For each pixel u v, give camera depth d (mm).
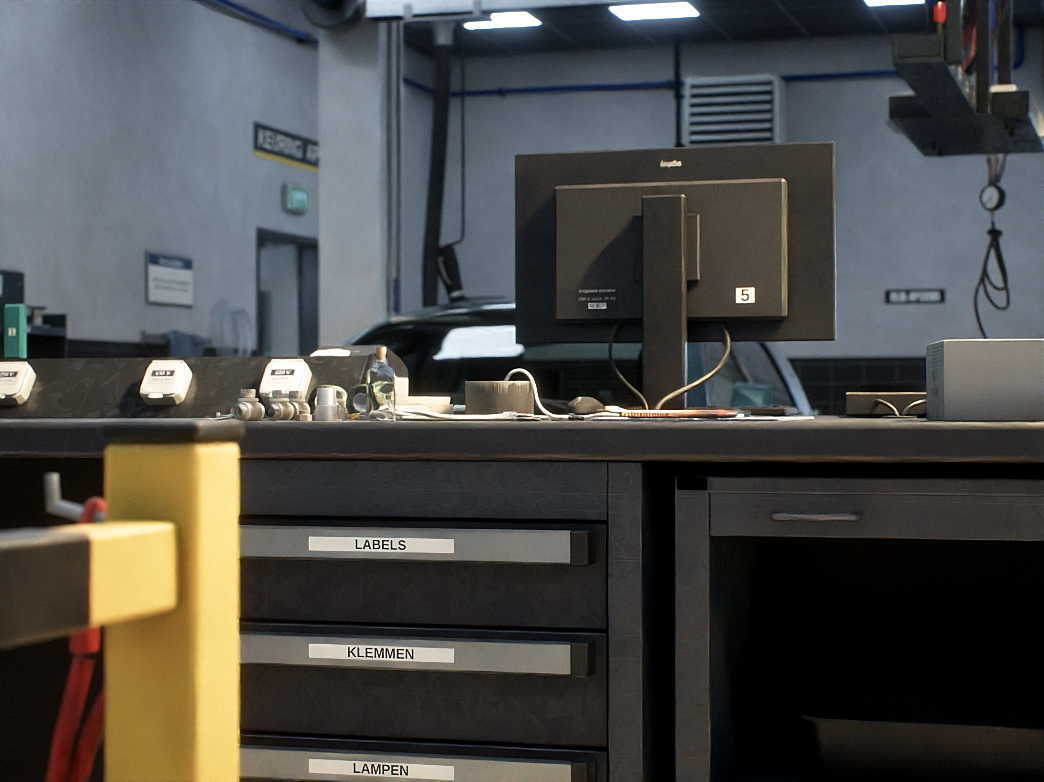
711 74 16295
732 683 2734
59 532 1058
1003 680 3041
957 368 2524
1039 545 3028
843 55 15995
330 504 2728
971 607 3055
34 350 10738
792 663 3129
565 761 2606
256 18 13440
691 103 15704
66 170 11231
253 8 13577
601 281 3447
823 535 2550
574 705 2640
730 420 2611
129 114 11926
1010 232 15619
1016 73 15616
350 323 11809
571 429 2620
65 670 3554
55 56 11124
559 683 2646
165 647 1174
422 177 16703
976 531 2498
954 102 5817
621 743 2610
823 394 16012
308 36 14211
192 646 1170
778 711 3084
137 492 1180
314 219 14549
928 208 15798
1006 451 2463
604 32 15851
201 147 12826
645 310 3388
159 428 1174
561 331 3494
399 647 2666
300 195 14197
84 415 3530
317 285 14728
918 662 3076
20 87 10779
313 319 14735
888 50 15895
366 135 11789
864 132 15944
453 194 16910
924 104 5855
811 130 16063
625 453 2599
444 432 2669
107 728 1185
